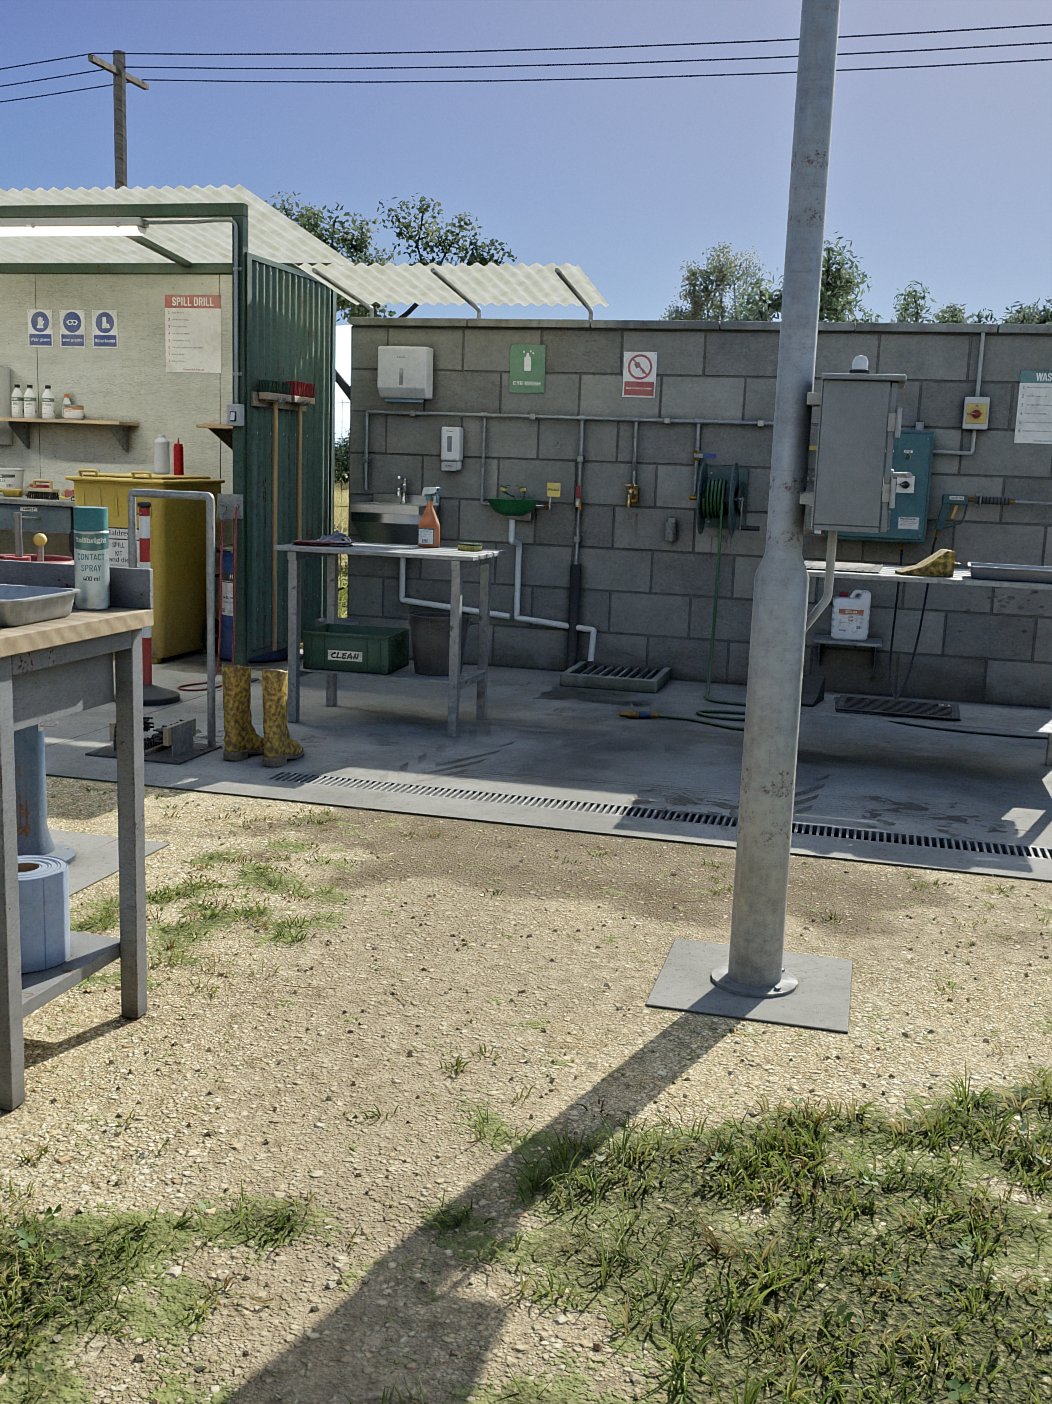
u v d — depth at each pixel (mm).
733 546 7219
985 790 5073
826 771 5294
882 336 6859
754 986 3045
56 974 2595
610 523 7369
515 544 7356
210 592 5186
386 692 6693
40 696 2426
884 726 6281
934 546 6857
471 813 4473
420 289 7161
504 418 7426
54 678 2463
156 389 7910
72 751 5159
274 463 6836
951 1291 1911
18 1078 2391
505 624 7615
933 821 4590
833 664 7183
